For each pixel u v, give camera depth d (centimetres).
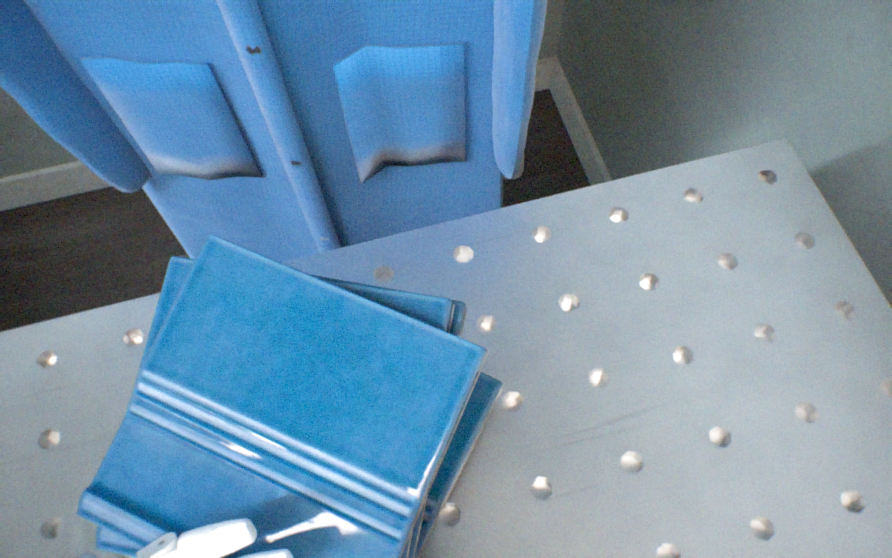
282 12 50.0
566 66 146.7
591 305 47.1
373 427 34.7
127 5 51.5
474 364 34.8
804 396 43.9
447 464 39.8
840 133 71.5
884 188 67.4
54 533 42.9
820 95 73.0
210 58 55.9
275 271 36.8
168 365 36.4
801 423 43.2
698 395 44.2
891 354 45.0
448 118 64.2
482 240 49.5
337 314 36.0
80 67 58.1
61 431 44.4
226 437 35.8
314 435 34.9
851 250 48.3
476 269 48.5
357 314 35.9
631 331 46.2
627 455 43.6
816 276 47.5
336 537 34.6
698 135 99.9
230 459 35.8
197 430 36.1
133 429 36.7
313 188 67.6
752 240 48.8
